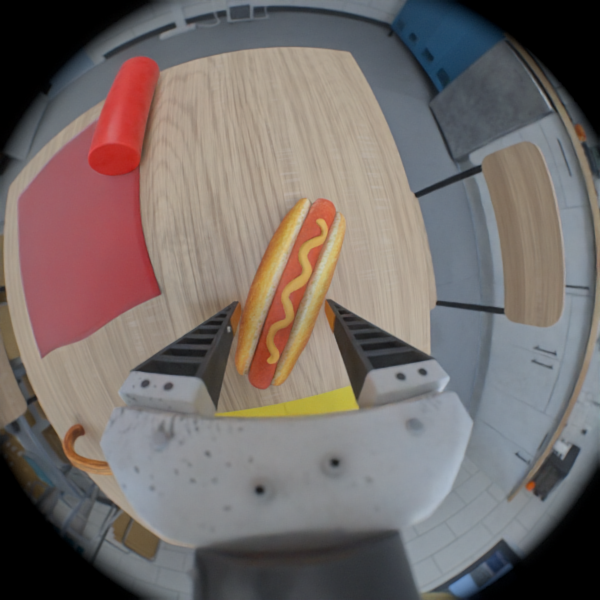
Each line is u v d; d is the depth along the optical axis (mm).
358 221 178
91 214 126
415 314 202
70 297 132
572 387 374
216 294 167
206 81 125
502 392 917
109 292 143
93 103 459
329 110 156
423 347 211
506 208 247
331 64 143
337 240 134
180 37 467
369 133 166
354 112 160
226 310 129
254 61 128
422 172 944
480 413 1117
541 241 194
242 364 134
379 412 54
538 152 127
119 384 158
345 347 105
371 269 186
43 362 127
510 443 749
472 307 413
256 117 146
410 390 67
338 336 118
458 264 1067
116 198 131
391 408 55
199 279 162
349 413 55
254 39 608
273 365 134
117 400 159
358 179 172
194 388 62
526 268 242
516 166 185
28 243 100
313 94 150
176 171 143
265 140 153
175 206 149
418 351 85
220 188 154
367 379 75
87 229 128
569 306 434
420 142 916
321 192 169
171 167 141
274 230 167
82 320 139
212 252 161
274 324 127
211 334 97
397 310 197
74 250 127
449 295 1081
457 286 1086
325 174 167
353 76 150
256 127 149
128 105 79
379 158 172
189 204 151
